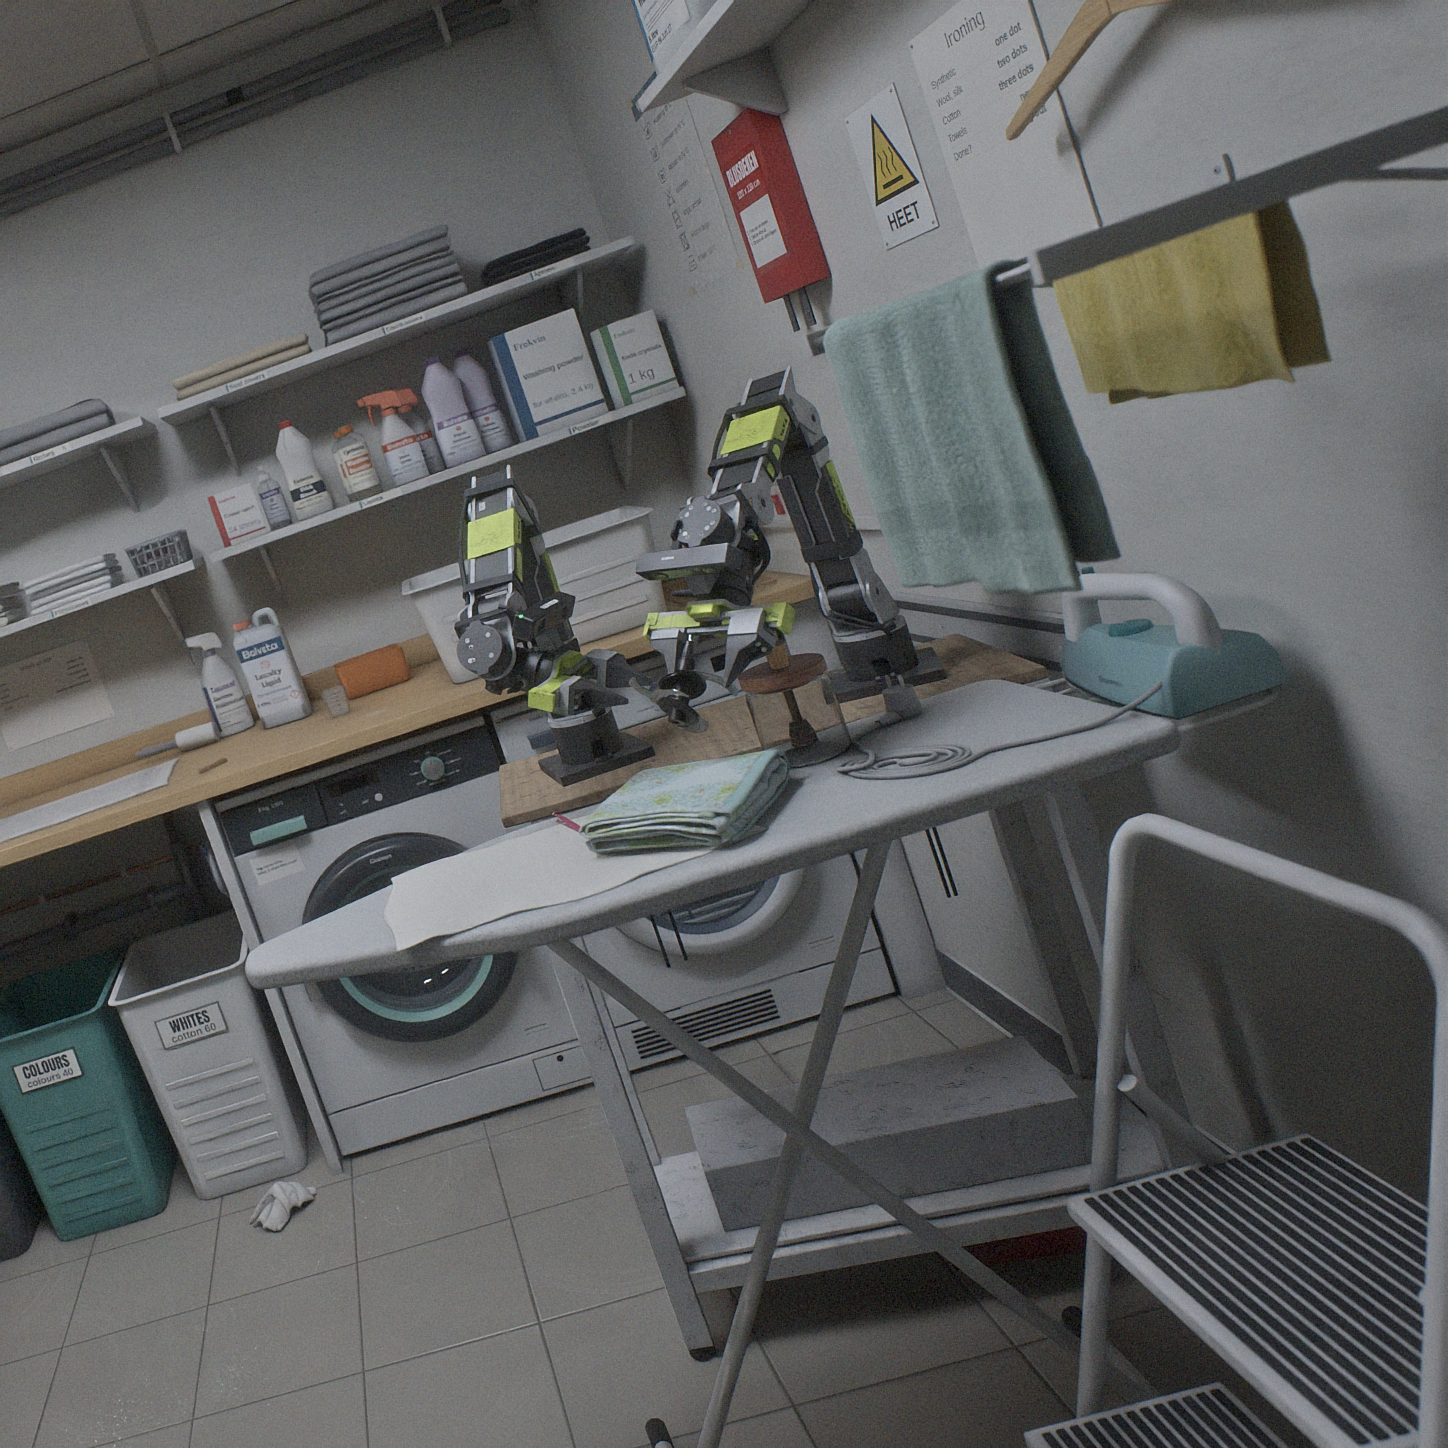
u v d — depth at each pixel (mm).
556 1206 2295
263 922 2670
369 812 2633
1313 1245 1094
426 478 2853
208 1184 2744
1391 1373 960
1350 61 1004
